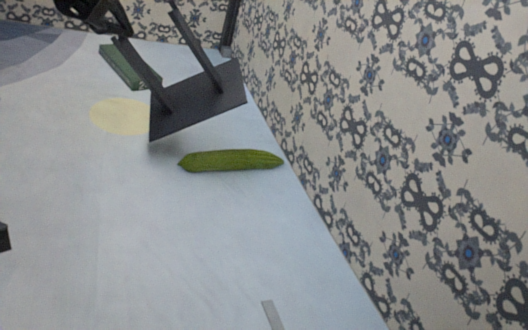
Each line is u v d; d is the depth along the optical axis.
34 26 0.982
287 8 0.840
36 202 0.452
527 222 0.292
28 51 0.841
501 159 0.331
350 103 0.573
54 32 0.986
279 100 0.804
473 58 0.385
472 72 0.383
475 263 0.327
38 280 0.348
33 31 0.951
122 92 0.804
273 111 0.823
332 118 0.610
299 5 0.788
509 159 0.324
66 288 0.352
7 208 0.423
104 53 0.919
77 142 0.601
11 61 0.773
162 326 0.347
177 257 0.445
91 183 0.523
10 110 0.616
